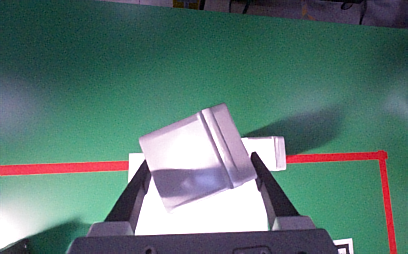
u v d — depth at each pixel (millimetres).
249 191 456
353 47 556
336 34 552
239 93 483
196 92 466
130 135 430
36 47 422
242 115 477
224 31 498
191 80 468
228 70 486
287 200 133
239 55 496
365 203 501
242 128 473
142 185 146
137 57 454
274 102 495
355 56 553
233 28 503
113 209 126
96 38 445
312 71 524
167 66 463
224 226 438
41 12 433
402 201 519
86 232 394
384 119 542
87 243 91
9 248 338
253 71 497
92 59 437
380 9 1704
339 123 518
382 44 574
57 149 404
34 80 413
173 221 422
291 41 526
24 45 419
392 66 569
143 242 92
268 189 140
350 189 499
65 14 440
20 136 396
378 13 1695
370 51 564
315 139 501
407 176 531
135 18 465
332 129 512
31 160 394
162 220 419
